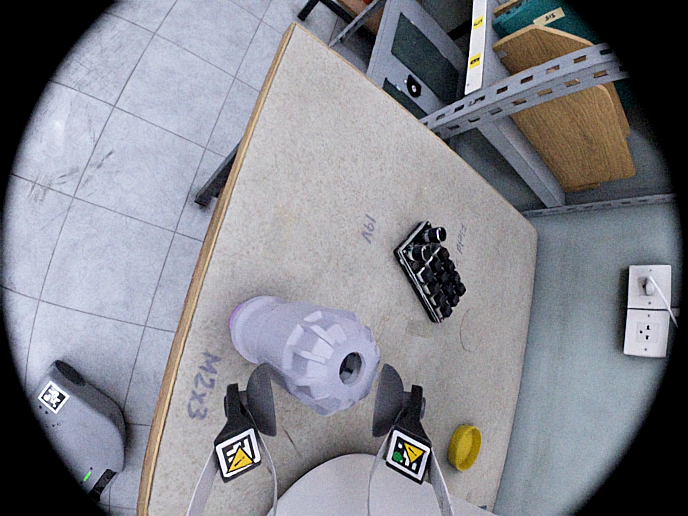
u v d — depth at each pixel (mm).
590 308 576
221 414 272
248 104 1060
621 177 551
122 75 818
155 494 232
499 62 492
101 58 776
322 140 344
